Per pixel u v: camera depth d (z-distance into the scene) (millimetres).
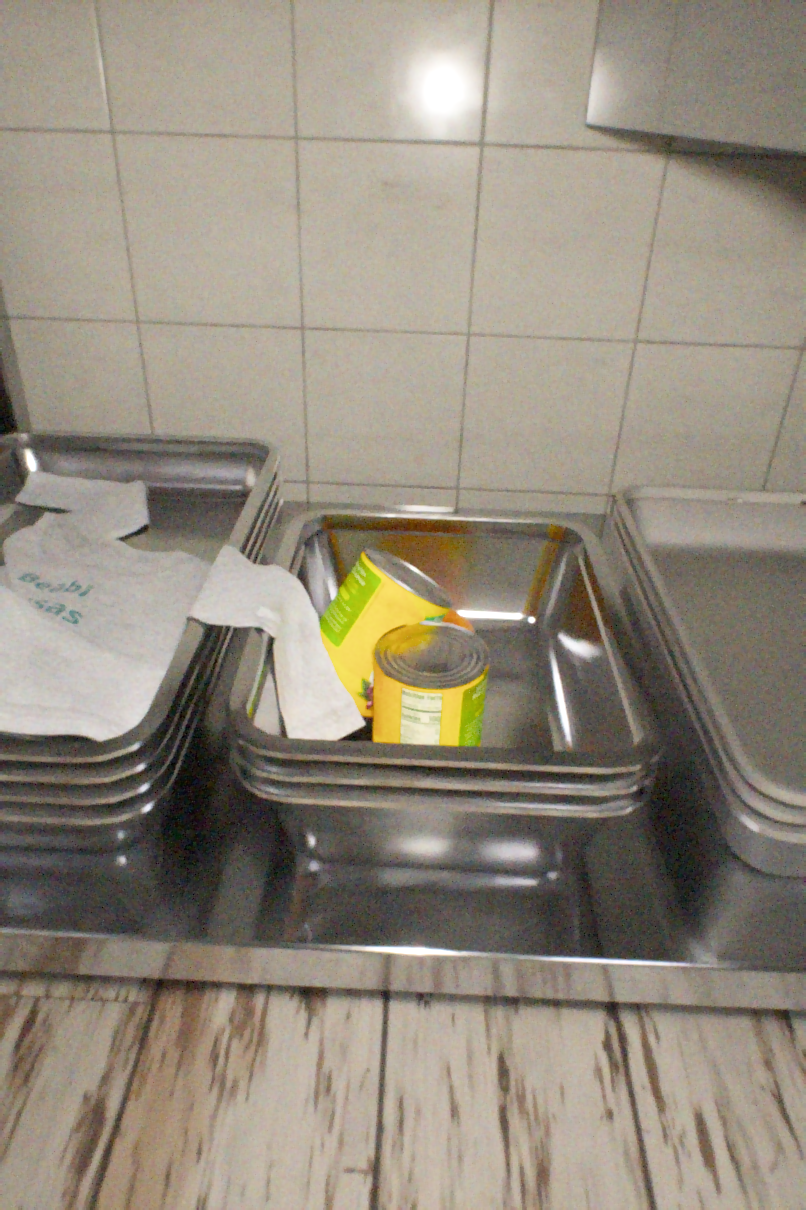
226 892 535
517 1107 607
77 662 639
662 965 500
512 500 1088
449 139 871
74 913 518
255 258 941
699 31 447
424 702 510
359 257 936
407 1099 609
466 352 988
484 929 517
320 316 972
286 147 880
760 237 910
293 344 991
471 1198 555
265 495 833
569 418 1027
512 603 745
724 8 409
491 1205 551
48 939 507
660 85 521
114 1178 558
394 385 1013
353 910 526
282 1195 553
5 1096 602
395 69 839
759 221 901
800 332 962
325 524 722
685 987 510
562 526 714
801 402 1005
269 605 581
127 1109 597
